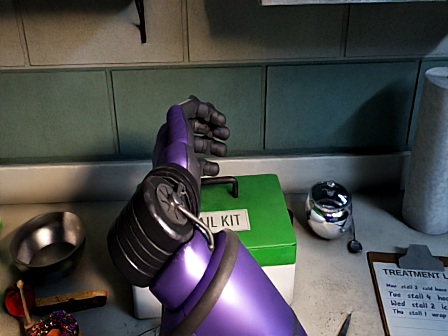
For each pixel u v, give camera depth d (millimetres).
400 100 1163
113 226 544
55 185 1197
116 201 1221
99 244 1088
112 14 1049
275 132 1184
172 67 1109
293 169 1206
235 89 1133
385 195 1228
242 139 1188
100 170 1185
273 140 1193
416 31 1093
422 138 1042
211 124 868
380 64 1123
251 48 1094
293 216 1163
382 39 1097
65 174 1186
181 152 645
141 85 1119
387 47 1106
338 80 1135
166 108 1146
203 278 520
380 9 1069
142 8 1035
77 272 1016
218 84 1126
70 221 1086
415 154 1074
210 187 1018
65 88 1115
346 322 891
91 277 1004
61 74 1101
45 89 1114
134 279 532
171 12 1052
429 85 1000
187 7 1049
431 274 990
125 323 905
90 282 992
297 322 576
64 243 1086
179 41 1080
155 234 508
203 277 521
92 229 1132
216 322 505
